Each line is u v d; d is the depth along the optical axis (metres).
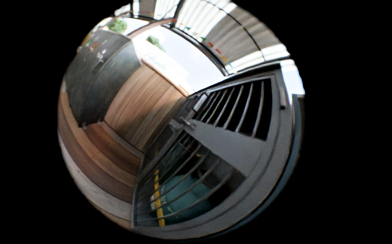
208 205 0.153
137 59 0.525
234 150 0.114
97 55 0.163
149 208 0.181
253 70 0.148
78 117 0.175
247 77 0.185
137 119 0.778
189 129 0.330
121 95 0.681
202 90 0.545
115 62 0.312
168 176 0.471
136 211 0.111
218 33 0.754
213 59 1.511
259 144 0.074
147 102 0.795
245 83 0.189
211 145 0.175
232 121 0.591
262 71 0.116
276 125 0.054
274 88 0.070
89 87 0.207
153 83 0.788
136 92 0.746
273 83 0.073
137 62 0.567
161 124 0.871
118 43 0.220
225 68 1.541
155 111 0.836
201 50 1.520
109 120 0.653
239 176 0.281
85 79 0.167
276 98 0.063
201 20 0.588
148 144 0.845
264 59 0.479
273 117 0.064
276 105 0.062
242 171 0.072
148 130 0.832
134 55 0.439
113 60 0.278
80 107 0.182
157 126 0.871
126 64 0.449
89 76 0.184
